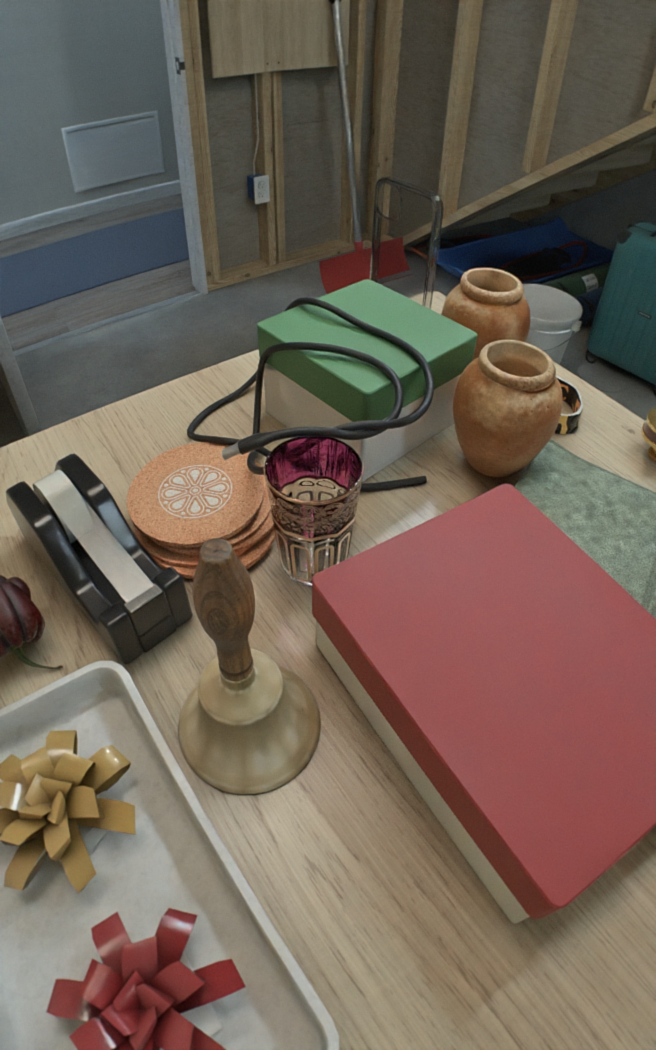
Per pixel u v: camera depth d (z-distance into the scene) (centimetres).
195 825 29.4
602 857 22.8
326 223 280.0
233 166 235.0
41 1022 22.9
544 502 45.0
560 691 28.4
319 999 22.2
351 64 229.1
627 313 198.6
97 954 25.0
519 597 32.3
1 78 257.4
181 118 204.0
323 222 278.6
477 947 25.9
